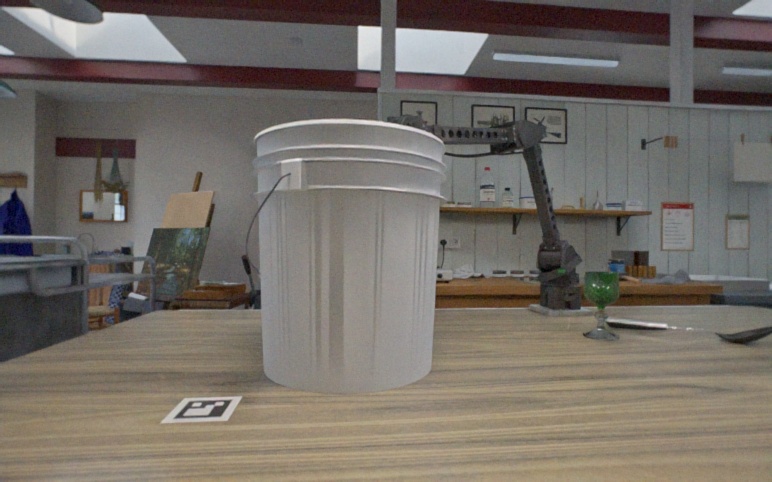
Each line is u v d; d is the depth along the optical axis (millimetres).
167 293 3985
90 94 4752
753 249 2572
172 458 350
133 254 5038
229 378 563
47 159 4807
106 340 769
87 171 4994
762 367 635
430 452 367
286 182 504
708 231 2547
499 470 338
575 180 2465
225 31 3320
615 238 2487
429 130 760
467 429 414
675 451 370
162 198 4706
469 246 2403
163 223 4339
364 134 504
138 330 861
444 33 4108
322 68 4024
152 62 3897
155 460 346
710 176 2547
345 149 502
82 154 4956
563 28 2921
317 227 507
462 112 2403
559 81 4267
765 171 2417
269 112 4822
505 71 4045
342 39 3445
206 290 3556
